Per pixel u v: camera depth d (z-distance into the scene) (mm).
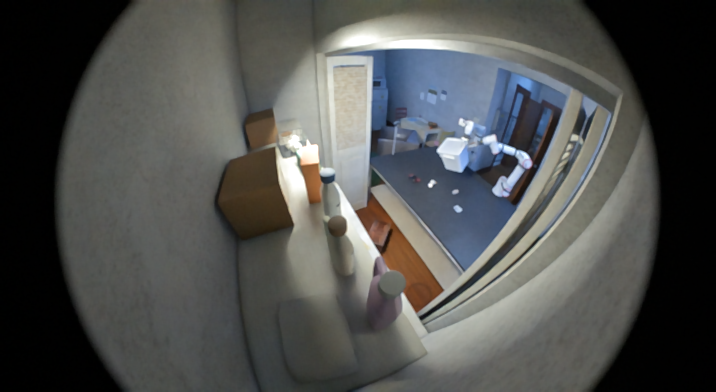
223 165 624
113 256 73
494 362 101
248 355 308
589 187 125
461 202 1738
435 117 3508
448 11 229
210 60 456
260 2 718
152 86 157
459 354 199
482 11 165
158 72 163
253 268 517
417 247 1943
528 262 269
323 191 534
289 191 805
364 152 2085
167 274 183
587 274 69
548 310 100
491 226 1484
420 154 2467
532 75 1292
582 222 144
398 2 328
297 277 508
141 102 136
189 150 354
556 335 55
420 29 332
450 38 317
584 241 119
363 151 2069
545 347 56
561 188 216
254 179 541
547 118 4510
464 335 295
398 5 336
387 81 4545
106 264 57
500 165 3901
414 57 3248
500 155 4353
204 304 257
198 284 268
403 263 2048
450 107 3026
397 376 262
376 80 4001
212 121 534
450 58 2460
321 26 931
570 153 329
